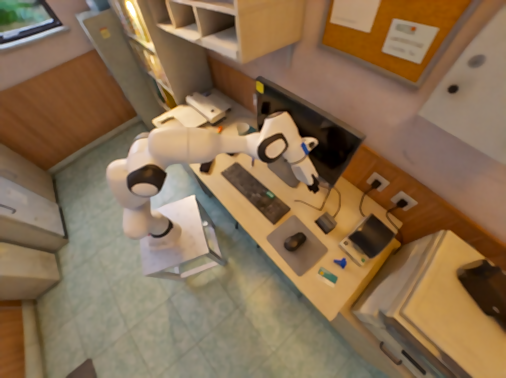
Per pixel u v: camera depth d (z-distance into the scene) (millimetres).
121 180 527
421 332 455
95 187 1961
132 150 519
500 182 458
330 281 733
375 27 484
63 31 1418
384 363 728
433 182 629
